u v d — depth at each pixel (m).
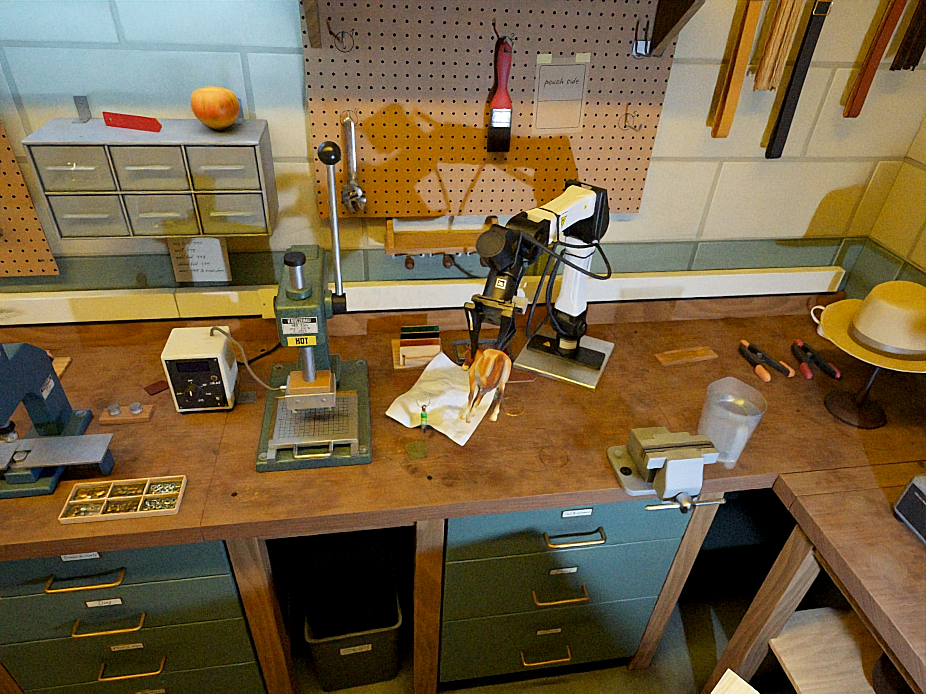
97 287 1.460
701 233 1.643
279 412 1.288
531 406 1.425
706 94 1.421
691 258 1.685
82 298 1.432
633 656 1.768
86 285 1.452
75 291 1.449
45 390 1.191
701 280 1.689
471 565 1.363
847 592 1.178
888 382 1.575
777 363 1.584
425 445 1.297
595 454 1.305
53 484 1.146
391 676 1.732
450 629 1.504
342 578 1.812
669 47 1.322
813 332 1.759
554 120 1.374
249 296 1.498
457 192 1.438
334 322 1.594
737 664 1.542
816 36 1.325
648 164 1.474
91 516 1.091
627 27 1.285
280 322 1.084
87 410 1.307
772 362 1.594
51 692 1.390
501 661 1.638
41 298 1.418
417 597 1.411
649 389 1.501
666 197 1.561
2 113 1.217
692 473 1.144
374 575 1.836
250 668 1.463
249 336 1.578
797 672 1.404
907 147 1.588
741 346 1.639
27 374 1.132
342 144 1.332
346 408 1.309
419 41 1.238
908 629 1.007
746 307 1.788
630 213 1.571
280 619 1.439
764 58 1.335
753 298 1.772
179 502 1.135
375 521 1.171
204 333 1.317
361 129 1.320
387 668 1.697
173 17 1.169
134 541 1.098
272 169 1.333
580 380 1.493
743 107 1.454
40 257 1.371
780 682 1.799
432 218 1.492
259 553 1.234
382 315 1.605
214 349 1.271
